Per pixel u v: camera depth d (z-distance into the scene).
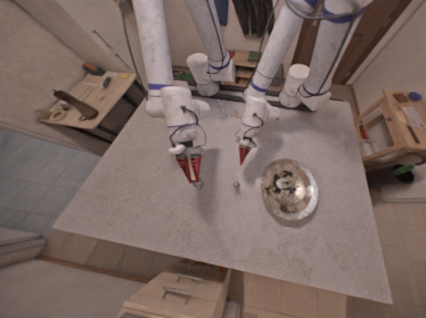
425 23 1.396
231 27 1.938
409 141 1.099
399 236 1.449
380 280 0.674
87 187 0.867
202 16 0.611
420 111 1.245
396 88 1.612
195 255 0.714
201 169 0.926
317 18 0.414
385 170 1.376
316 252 0.723
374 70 1.994
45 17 1.112
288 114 1.149
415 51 1.455
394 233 1.462
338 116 1.143
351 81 2.417
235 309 1.119
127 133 1.053
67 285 1.076
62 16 1.084
